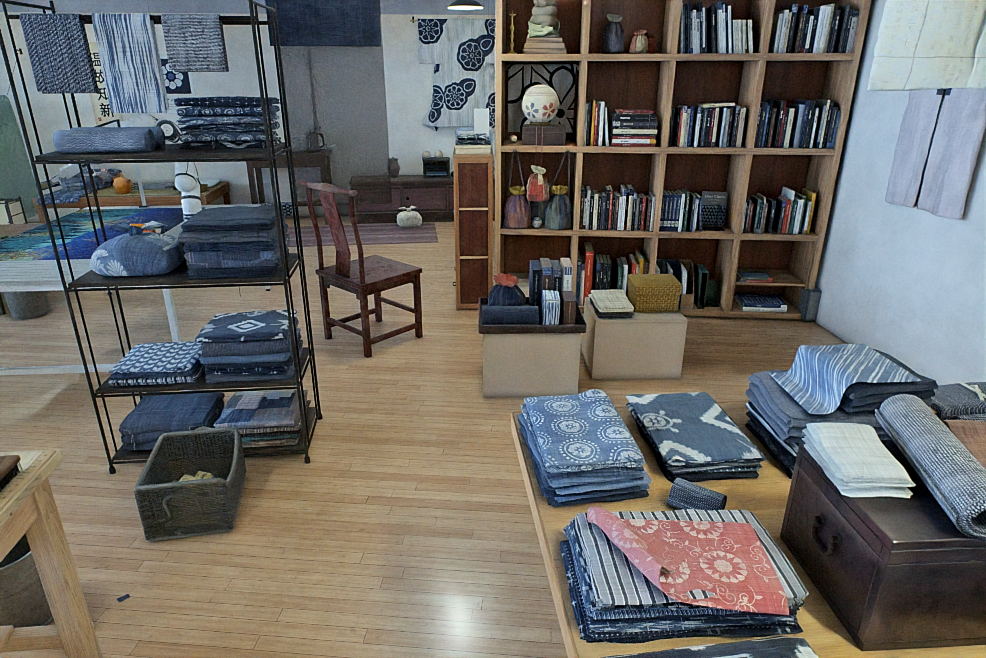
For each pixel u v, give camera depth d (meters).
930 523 1.011
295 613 2.146
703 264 4.921
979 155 3.179
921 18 1.722
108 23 2.290
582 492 1.407
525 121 4.617
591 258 4.629
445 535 2.503
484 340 3.420
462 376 3.791
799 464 1.231
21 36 6.861
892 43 1.758
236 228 2.567
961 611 1.034
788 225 4.419
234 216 2.654
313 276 5.611
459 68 7.303
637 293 3.681
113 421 3.313
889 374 1.473
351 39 4.194
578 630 1.096
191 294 5.169
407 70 7.345
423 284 5.400
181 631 2.078
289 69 4.313
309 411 3.256
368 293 3.916
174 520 2.457
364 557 2.391
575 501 1.412
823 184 4.332
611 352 3.692
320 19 4.135
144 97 2.389
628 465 1.406
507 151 4.371
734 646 1.018
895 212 3.763
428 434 3.192
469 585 2.261
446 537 2.492
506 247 5.020
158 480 2.617
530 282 3.632
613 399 3.526
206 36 2.329
